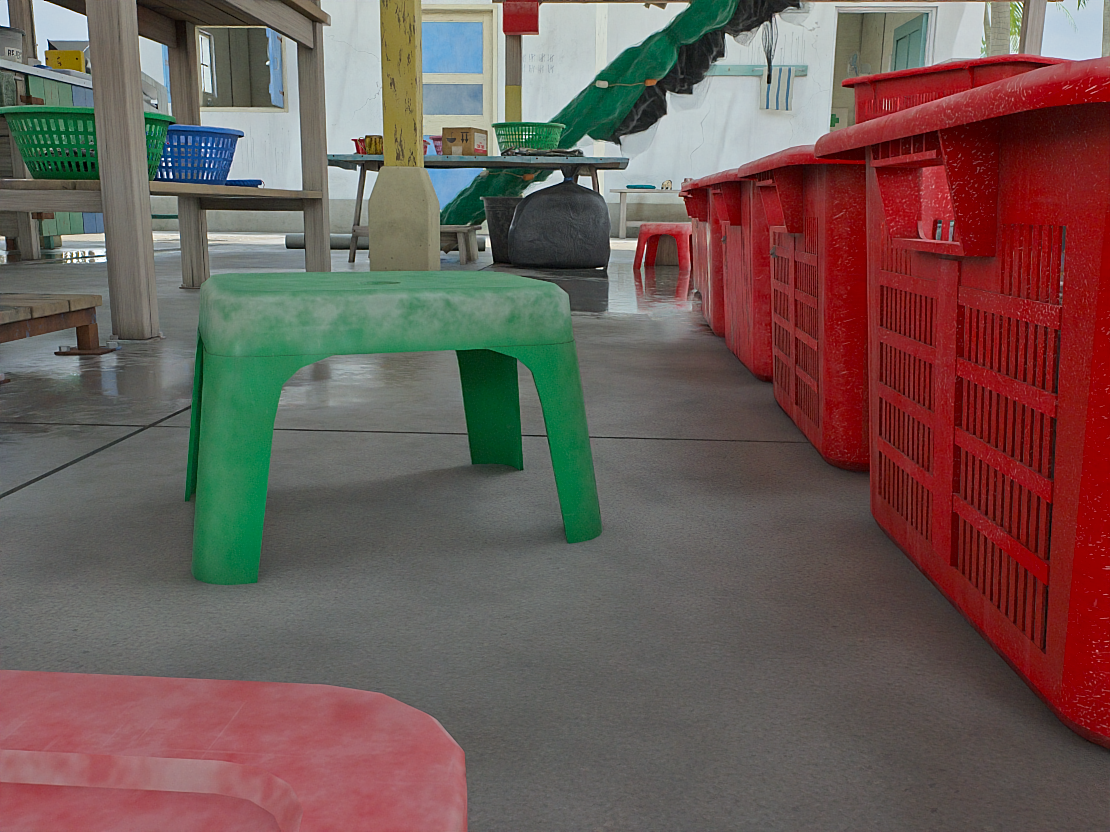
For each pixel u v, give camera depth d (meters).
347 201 9.133
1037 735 0.493
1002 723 0.504
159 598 0.648
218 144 2.370
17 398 1.300
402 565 0.714
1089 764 0.467
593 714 0.507
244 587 0.669
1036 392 0.494
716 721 0.502
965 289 0.579
